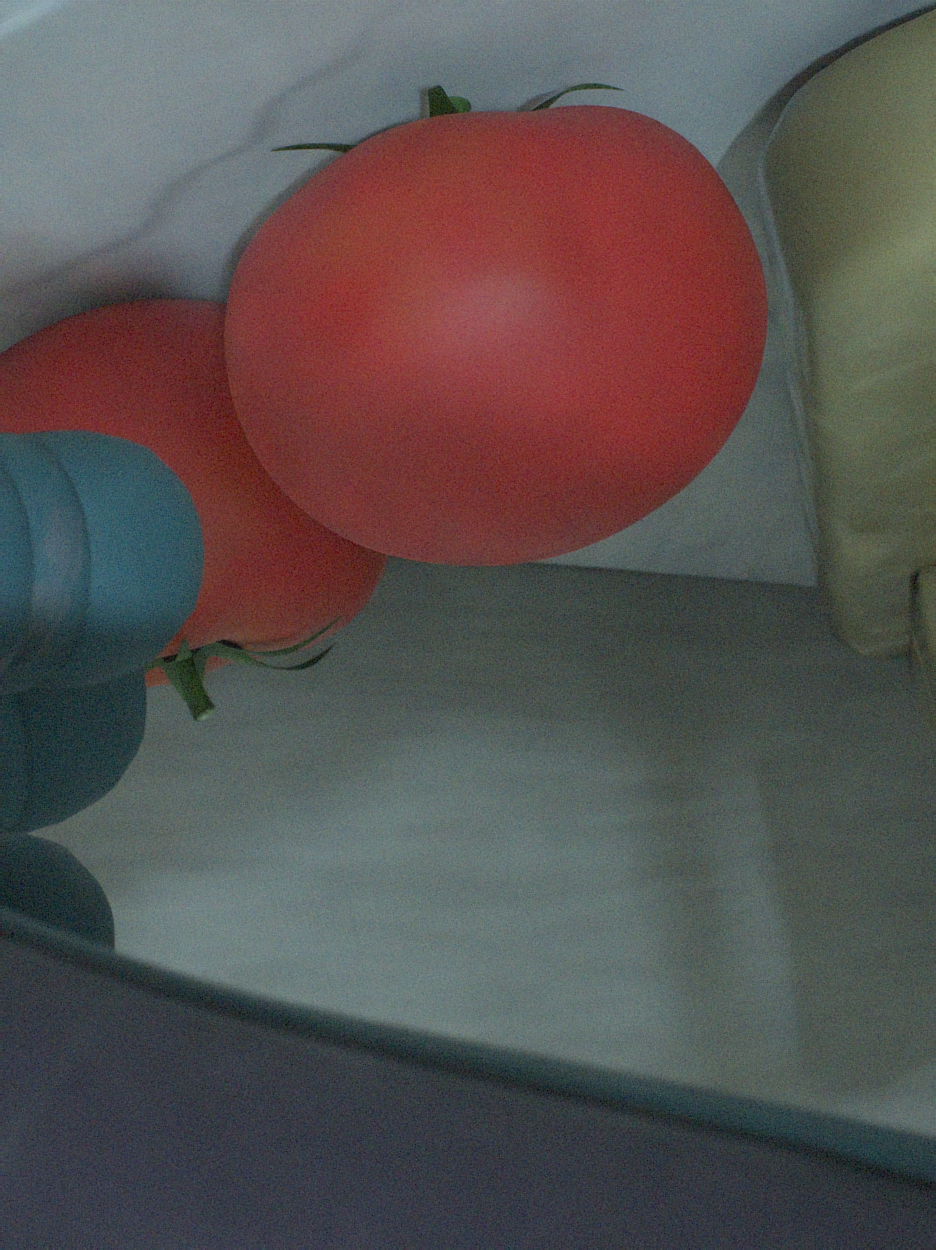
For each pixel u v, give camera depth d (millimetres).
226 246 386
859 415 414
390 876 556
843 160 353
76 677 150
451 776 583
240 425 370
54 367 375
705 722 680
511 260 319
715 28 353
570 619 642
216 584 371
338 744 554
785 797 703
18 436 148
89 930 183
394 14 325
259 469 370
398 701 576
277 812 532
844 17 360
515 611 623
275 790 533
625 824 635
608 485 333
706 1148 78
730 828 675
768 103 384
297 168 364
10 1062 81
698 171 335
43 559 144
